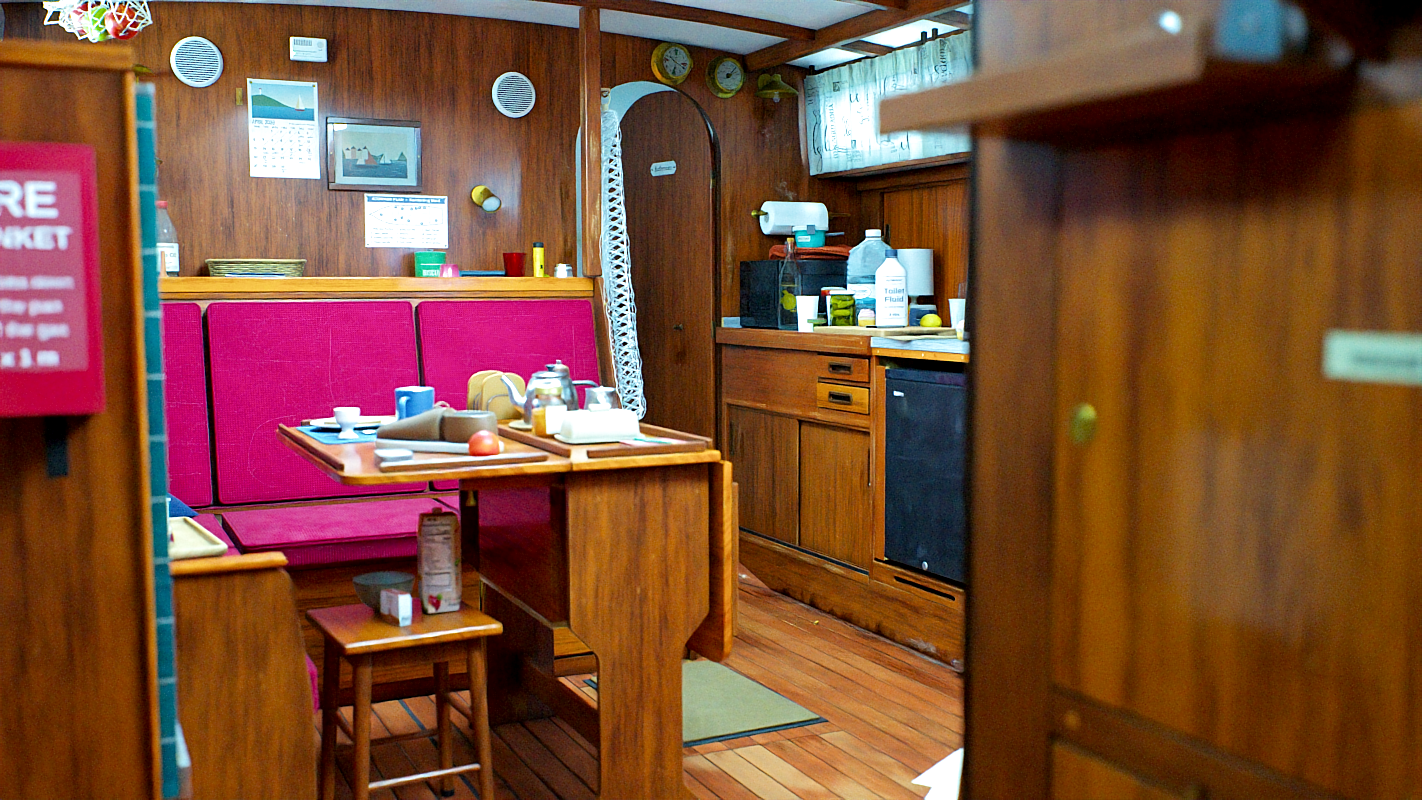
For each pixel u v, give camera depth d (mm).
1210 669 947
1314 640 866
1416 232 790
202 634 2042
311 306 3910
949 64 4165
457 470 2319
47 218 1489
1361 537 832
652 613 2546
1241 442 914
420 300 4112
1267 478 895
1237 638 924
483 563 3027
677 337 5118
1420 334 790
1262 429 897
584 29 4243
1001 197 1137
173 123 4066
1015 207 1120
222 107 4123
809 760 2980
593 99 4269
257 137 4171
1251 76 787
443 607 2606
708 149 4902
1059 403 1081
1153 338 984
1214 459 936
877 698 3426
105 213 1561
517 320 4165
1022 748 1141
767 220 4886
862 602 4115
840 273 4728
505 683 3227
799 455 4491
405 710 3342
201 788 2058
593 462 2428
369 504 3712
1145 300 990
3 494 1536
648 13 4173
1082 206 1047
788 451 4526
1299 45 839
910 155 4371
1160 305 977
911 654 3835
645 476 2518
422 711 3333
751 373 4723
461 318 4091
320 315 3913
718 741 3105
